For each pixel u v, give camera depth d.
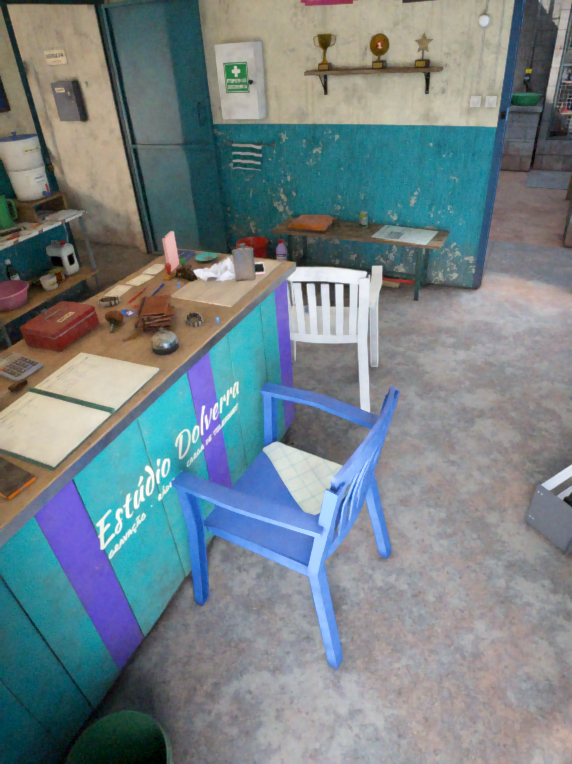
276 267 2.031
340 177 3.780
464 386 2.795
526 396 2.687
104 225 5.069
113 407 1.299
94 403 1.305
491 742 1.384
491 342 3.161
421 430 2.513
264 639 1.681
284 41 3.410
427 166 3.474
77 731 1.398
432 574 1.846
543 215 5.204
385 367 2.996
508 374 2.864
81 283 4.127
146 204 4.557
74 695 1.357
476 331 3.283
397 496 2.168
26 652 1.163
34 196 3.301
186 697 1.538
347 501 1.365
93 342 1.611
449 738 1.401
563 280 3.855
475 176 3.377
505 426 2.499
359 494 1.484
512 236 4.728
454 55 3.042
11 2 3.078
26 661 1.168
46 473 1.122
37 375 1.467
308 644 1.658
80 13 3.911
